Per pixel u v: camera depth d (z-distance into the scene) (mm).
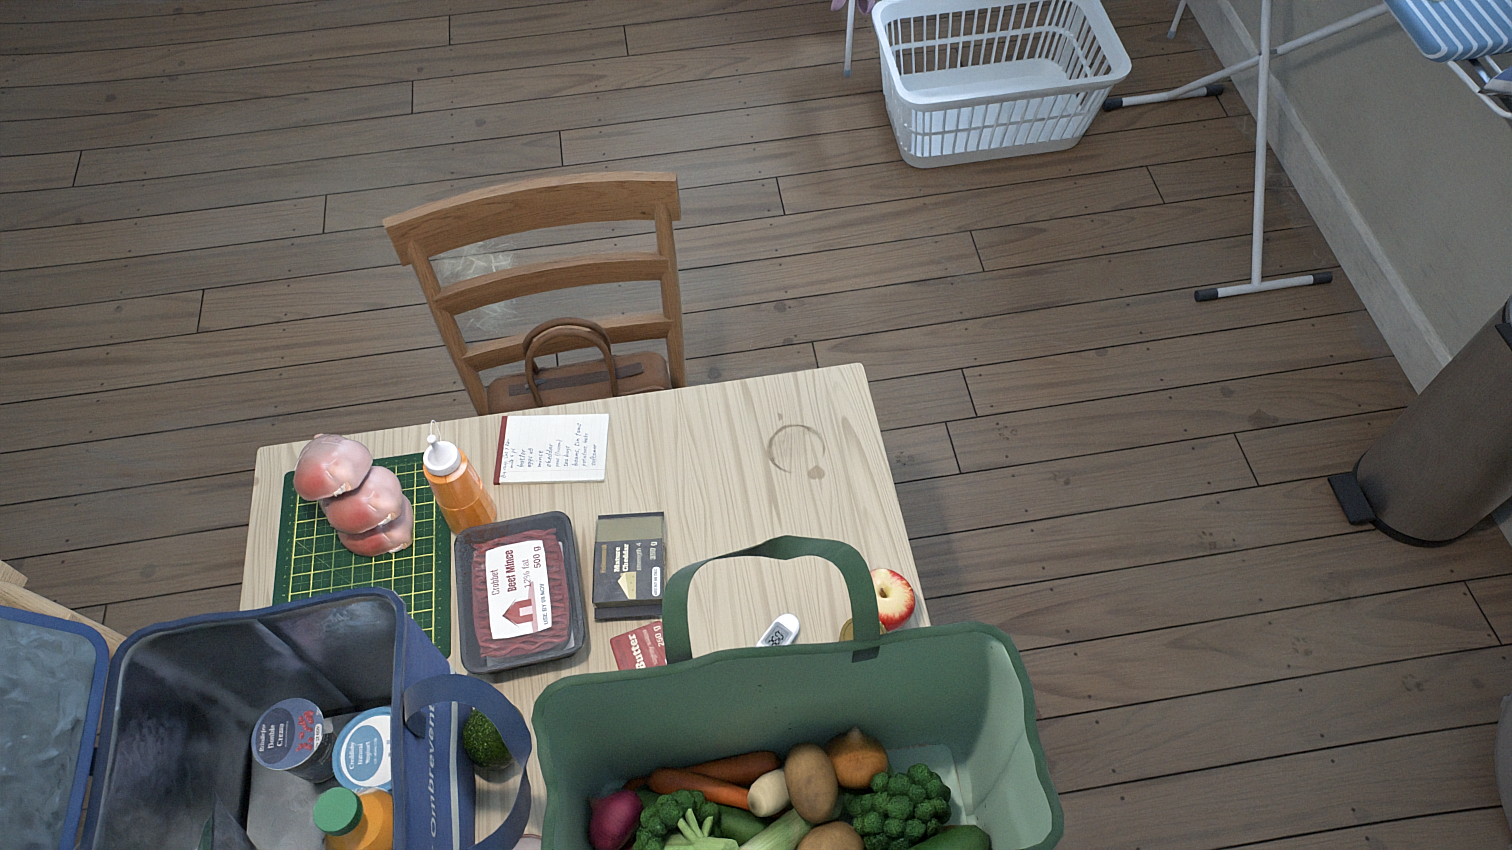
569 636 1275
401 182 2750
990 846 1099
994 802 1067
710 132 2835
